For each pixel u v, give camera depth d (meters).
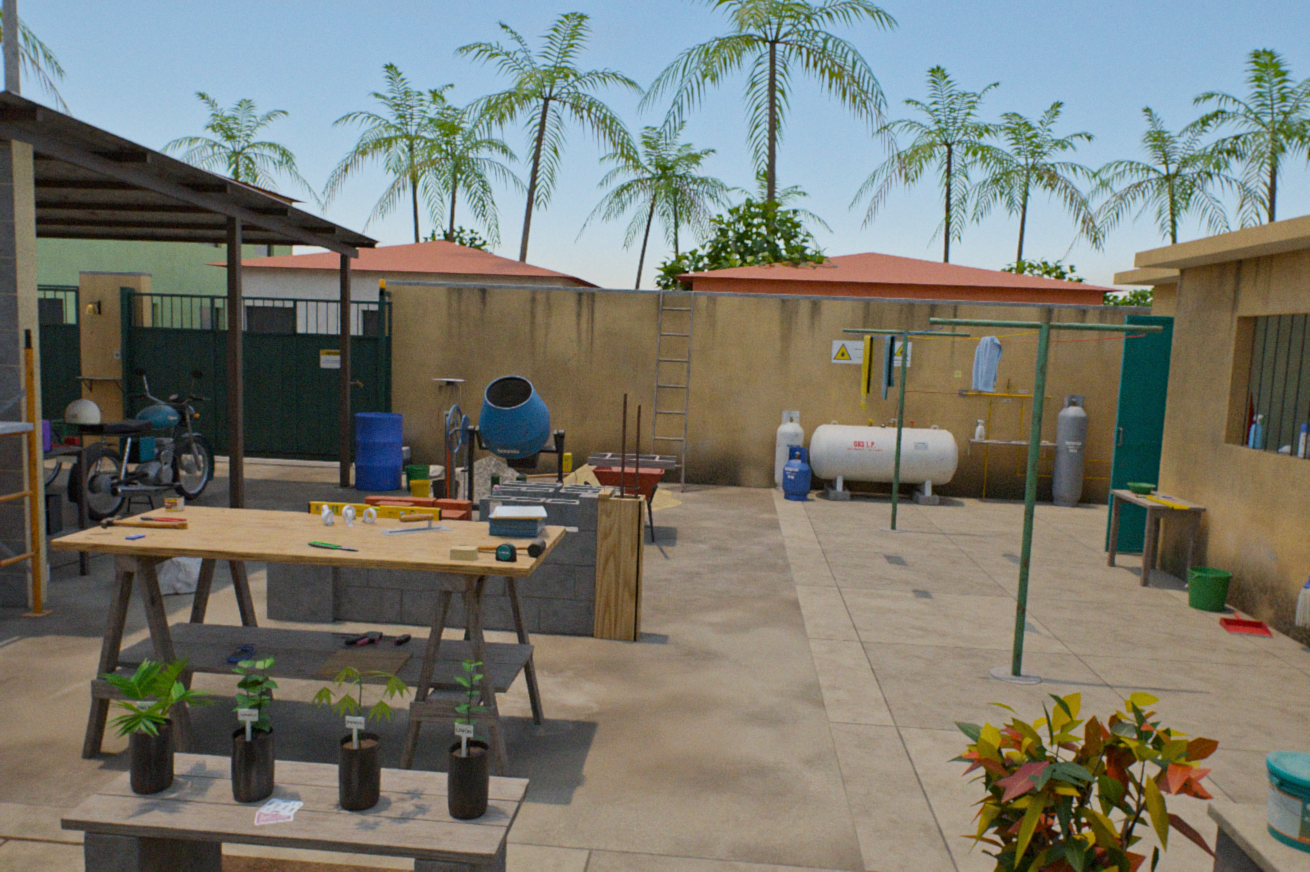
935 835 3.267
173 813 2.363
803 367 10.783
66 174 6.806
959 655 5.202
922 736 4.096
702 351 10.857
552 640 5.190
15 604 5.398
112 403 11.505
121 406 11.499
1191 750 2.157
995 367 5.611
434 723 4.036
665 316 10.850
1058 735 2.438
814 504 9.929
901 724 4.218
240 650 3.759
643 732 4.026
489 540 3.745
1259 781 3.784
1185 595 6.711
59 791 3.337
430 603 5.338
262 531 3.750
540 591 5.278
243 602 4.112
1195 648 5.491
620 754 3.806
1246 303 6.438
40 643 4.832
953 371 10.652
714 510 9.353
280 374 11.172
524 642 4.027
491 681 3.484
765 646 5.228
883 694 4.574
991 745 2.430
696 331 10.839
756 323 10.774
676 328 10.854
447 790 2.415
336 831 2.308
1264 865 2.375
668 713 4.241
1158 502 6.914
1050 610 6.184
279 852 3.006
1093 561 7.702
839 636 5.459
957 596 6.445
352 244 9.771
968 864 3.091
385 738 3.870
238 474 7.643
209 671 3.603
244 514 4.068
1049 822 2.349
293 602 5.351
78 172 6.714
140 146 5.910
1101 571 7.357
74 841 3.023
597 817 3.301
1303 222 5.248
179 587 5.765
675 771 3.675
